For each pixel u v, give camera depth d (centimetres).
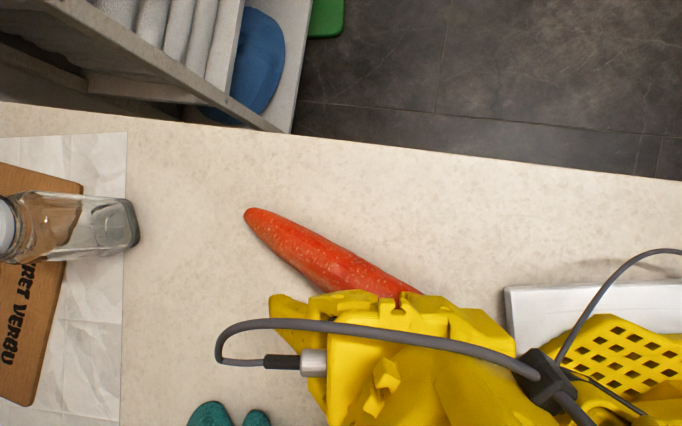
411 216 27.6
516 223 26.0
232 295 30.7
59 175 34.8
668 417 17.7
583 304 23.5
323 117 123.1
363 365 13.2
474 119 112.5
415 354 10.6
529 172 25.9
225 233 30.9
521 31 110.0
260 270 30.2
